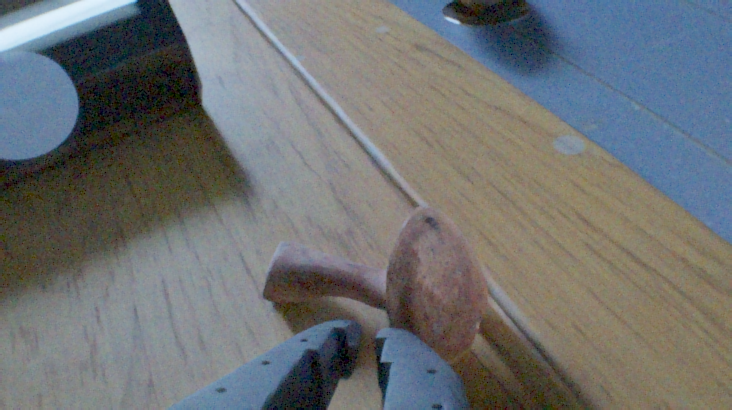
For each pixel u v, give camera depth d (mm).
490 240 164
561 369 133
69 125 199
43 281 174
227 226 182
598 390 126
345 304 154
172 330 154
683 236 156
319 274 140
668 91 205
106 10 198
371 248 167
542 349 138
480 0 273
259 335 150
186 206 192
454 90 224
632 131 190
